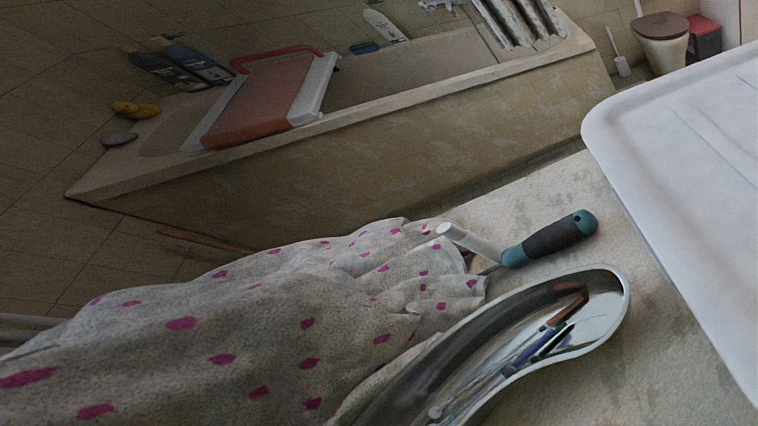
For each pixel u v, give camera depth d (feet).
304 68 3.982
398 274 0.890
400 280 0.891
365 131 3.702
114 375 0.462
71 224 2.639
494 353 0.831
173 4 3.487
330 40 4.384
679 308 0.910
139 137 3.231
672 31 5.885
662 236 0.473
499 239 1.083
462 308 0.850
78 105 3.103
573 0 6.051
